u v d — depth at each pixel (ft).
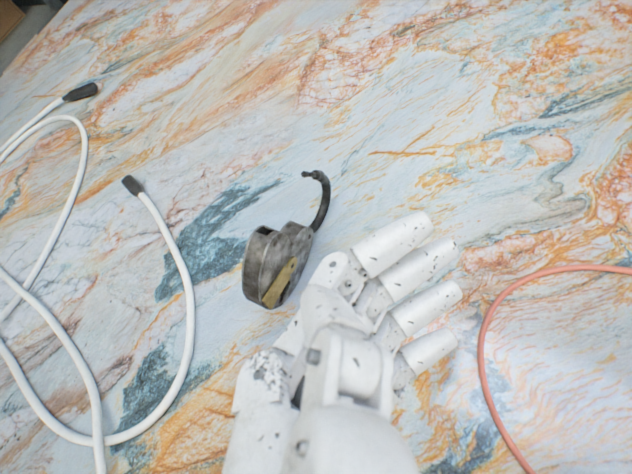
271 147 1.109
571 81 0.895
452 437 0.659
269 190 1.039
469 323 0.732
